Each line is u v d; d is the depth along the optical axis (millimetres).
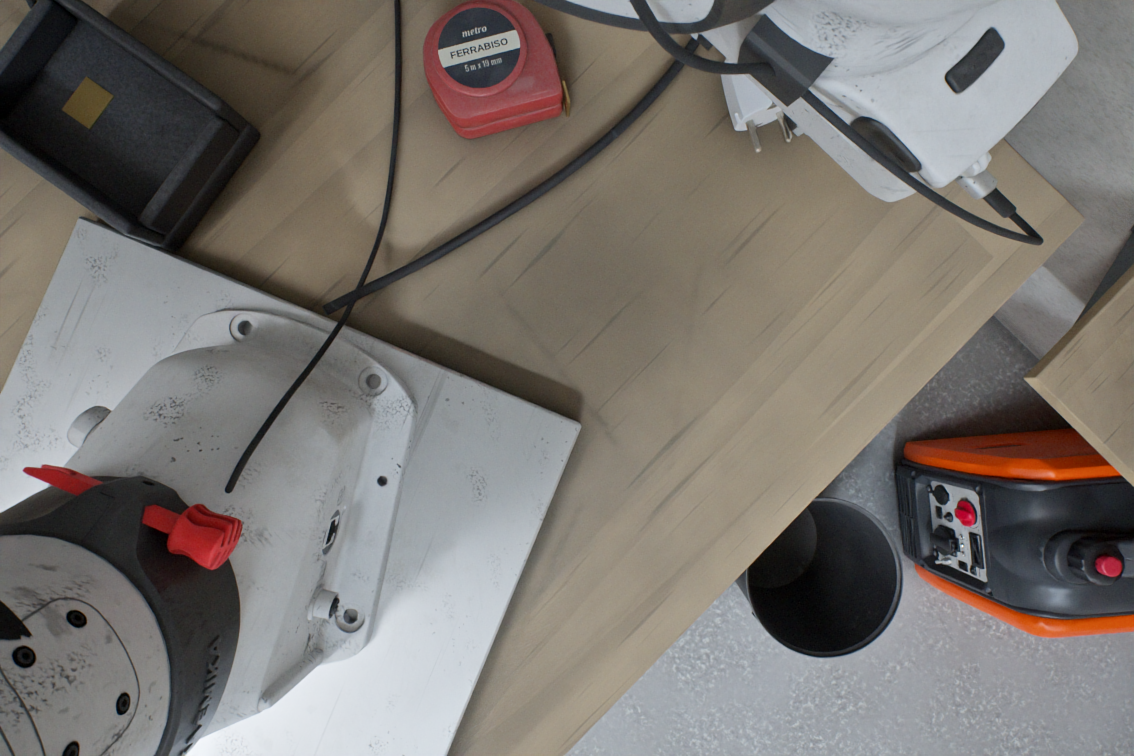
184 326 378
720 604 1240
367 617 364
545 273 394
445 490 376
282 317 370
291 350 368
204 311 378
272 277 393
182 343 369
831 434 392
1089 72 759
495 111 366
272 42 398
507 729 385
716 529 390
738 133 398
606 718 1231
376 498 366
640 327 394
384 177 396
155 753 233
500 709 385
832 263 396
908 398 393
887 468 1251
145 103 378
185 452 284
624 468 391
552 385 392
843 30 190
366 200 395
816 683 1236
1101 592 882
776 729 1233
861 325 394
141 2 398
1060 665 1240
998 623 1242
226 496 280
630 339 393
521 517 375
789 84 212
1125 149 798
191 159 355
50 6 359
